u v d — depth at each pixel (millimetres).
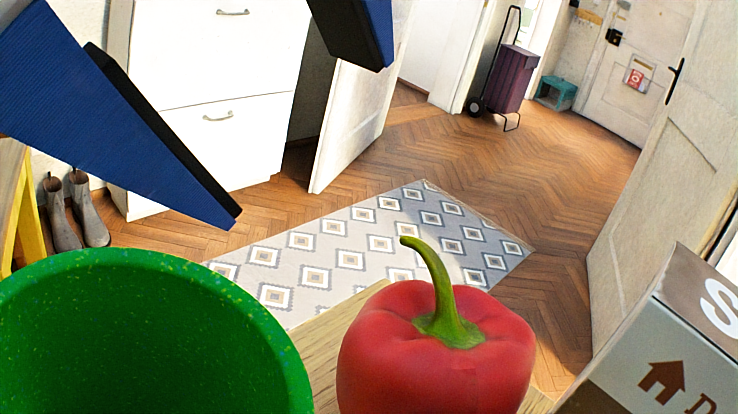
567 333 1631
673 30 3814
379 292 192
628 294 1478
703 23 1379
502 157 3013
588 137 4120
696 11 1452
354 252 1773
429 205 2216
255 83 1659
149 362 122
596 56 4538
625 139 4544
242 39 1505
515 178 2771
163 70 1336
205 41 1398
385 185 2292
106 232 1437
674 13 3749
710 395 72
